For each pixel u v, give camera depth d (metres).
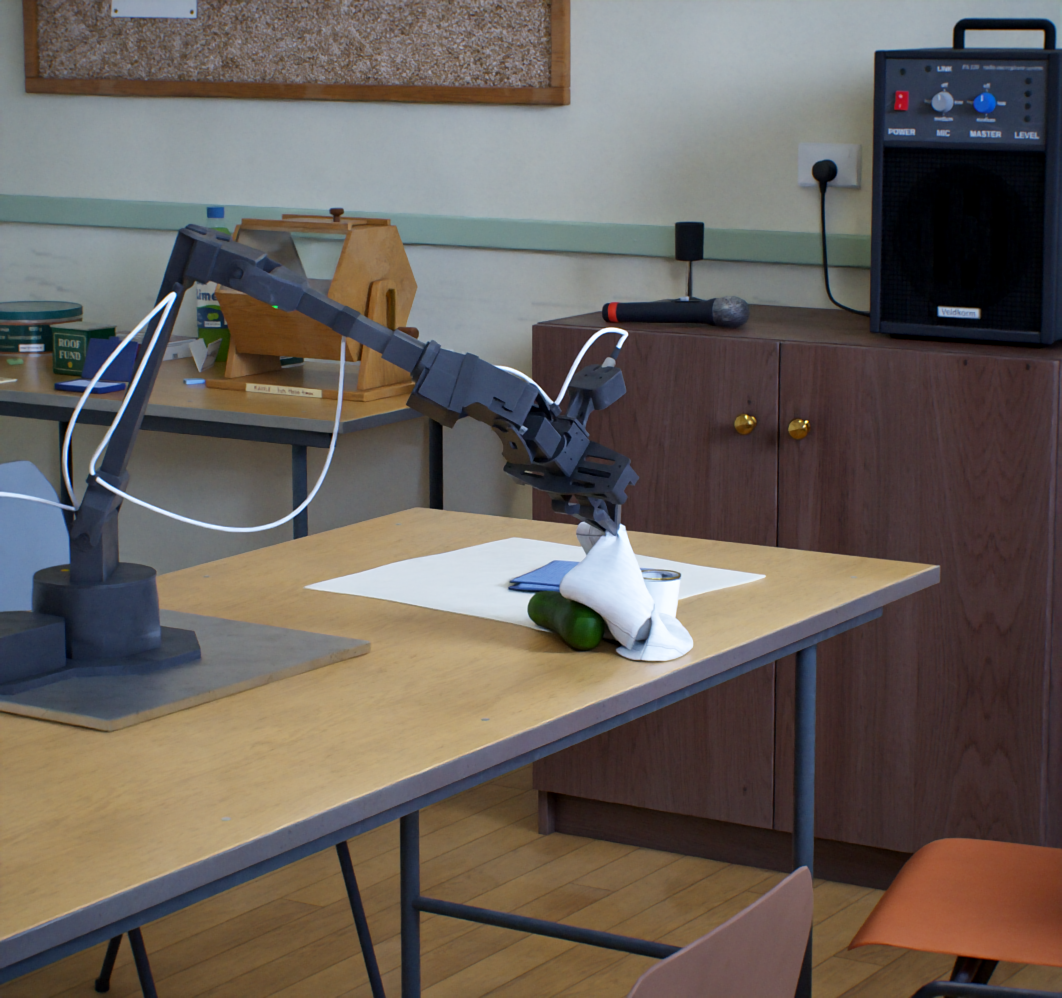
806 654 3.361
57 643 2.835
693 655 2.980
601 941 3.576
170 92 5.596
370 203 5.412
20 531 3.889
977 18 4.479
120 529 5.860
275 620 3.150
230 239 2.896
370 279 5.016
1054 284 4.329
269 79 5.478
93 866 2.271
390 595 3.269
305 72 5.431
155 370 2.881
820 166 4.861
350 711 2.754
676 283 5.087
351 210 5.438
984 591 4.343
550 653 2.991
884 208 4.466
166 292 2.858
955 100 4.370
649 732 4.697
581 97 5.135
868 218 4.871
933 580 3.427
